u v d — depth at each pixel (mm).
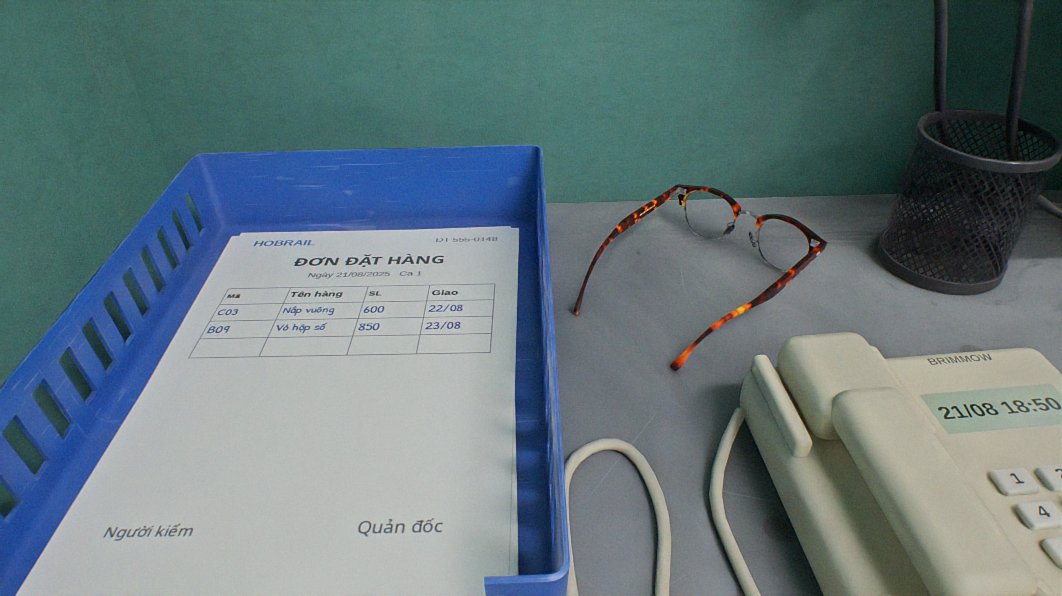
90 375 375
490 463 347
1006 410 337
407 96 532
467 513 324
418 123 546
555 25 503
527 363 413
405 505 328
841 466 312
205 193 515
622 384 403
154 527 320
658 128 554
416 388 390
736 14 502
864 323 444
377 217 539
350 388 391
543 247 409
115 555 309
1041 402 341
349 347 418
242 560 306
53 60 431
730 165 576
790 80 533
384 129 548
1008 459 314
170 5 488
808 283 479
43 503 334
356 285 469
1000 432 327
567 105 540
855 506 295
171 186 469
